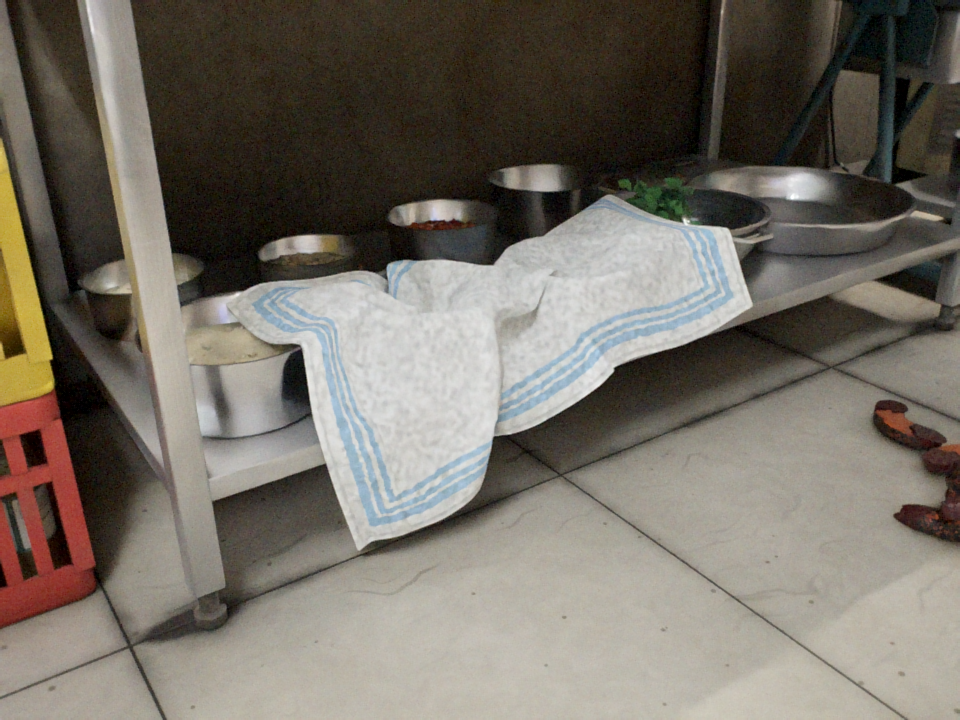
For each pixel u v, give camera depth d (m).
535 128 1.882
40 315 0.941
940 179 2.040
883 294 1.915
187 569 0.998
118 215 0.841
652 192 1.494
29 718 0.922
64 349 1.451
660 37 1.983
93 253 1.479
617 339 1.241
